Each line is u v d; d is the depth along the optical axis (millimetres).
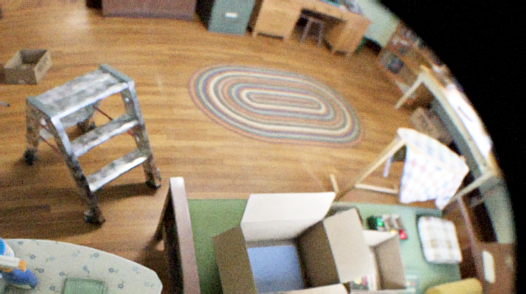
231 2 2230
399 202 2037
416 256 1438
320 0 1972
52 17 2772
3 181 2064
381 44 2703
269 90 2385
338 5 1964
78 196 2027
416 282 1351
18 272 858
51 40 2593
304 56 2640
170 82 2373
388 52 2446
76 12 2806
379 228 1421
